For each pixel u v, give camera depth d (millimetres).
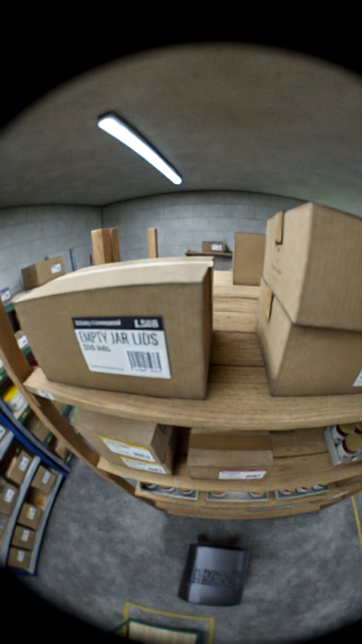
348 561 588
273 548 906
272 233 268
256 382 291
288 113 343
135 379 239
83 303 177
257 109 355
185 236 2534
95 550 694
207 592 350
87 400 238
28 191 620
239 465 417
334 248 135
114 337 201
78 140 369
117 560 679
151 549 862
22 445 1052
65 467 1306
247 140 698
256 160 1018
